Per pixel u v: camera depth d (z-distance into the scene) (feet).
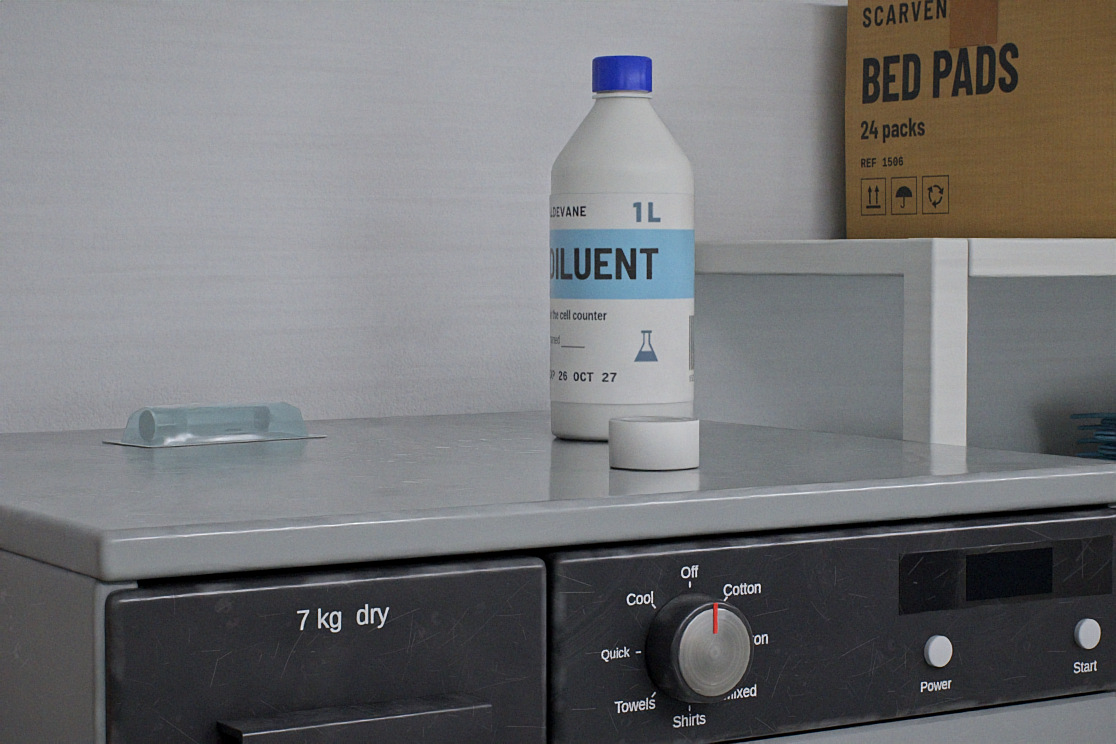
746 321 6.016
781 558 3.791
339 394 5.402
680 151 4.743
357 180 5.404
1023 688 4.086
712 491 3.735
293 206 5.320
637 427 4.069
